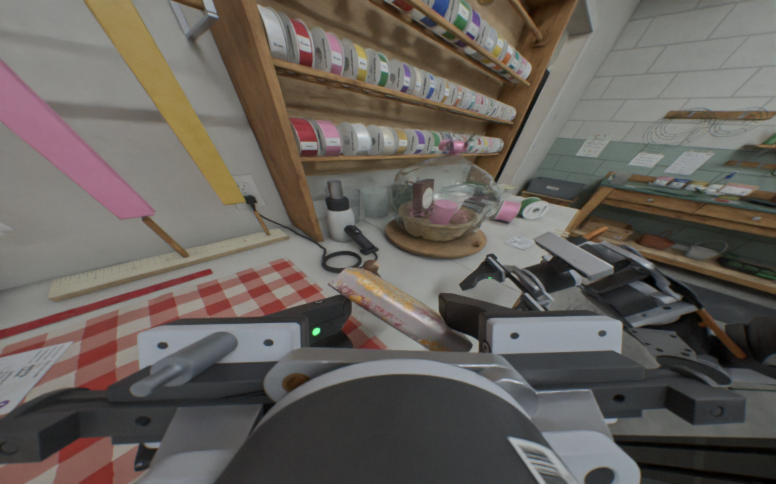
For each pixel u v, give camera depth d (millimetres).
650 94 1858
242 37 294
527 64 824
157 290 380
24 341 282
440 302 128
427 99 579
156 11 306
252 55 301
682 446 195
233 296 381
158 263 430
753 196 1776
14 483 177
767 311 1550
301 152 436
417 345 323
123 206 298
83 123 319
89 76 300
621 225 2292
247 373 51
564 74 1529
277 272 452
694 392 50
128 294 367
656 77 1793
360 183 775
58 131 231
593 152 2291
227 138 443
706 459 169
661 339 258
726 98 1638
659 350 269
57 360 264
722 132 1725
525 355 59
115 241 419
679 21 1599
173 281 403
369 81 473
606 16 1388
